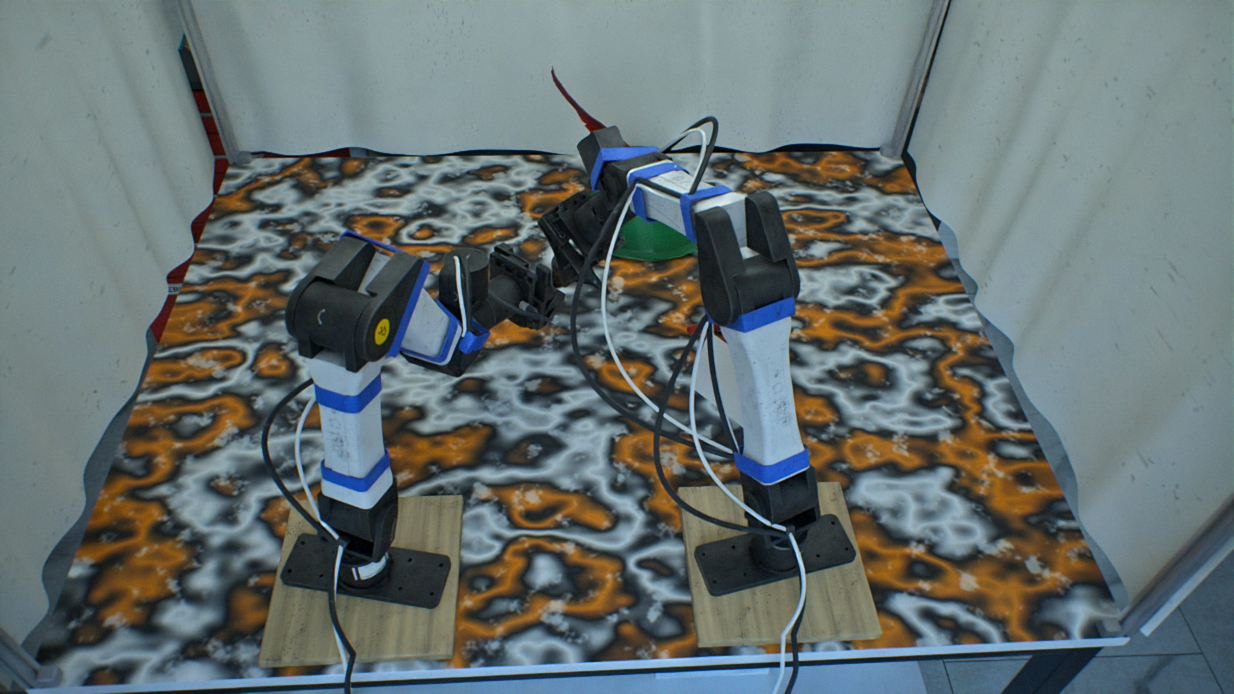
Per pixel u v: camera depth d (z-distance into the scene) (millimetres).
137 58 1392
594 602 1116
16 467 1059
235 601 1104
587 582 1135
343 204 1646
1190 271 1025
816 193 1710
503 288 1212
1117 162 1162
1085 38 1204
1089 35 1197
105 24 1278
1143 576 1115
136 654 1054
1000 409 1352
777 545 1083
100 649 1057
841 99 1747
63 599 1099
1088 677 1986
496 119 1729
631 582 1137
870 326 1466
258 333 1416
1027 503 1236
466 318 1105
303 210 1630
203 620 1086
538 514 1202
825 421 1326
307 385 984
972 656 1142
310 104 1683
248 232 1584
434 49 1614
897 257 1587
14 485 1062
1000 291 1439
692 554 1149
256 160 1731
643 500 1222
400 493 1219
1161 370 1081
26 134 1079
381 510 1026
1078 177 1235
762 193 966
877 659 1131
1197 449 1004
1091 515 1194
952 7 1587
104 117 1297
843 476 1259
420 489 1224
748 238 987
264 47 1581
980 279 1531
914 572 1158
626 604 1116
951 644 1092
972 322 1479
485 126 1741
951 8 1590
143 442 1265
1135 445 1102
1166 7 1047
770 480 1031
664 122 1750
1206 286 1002
